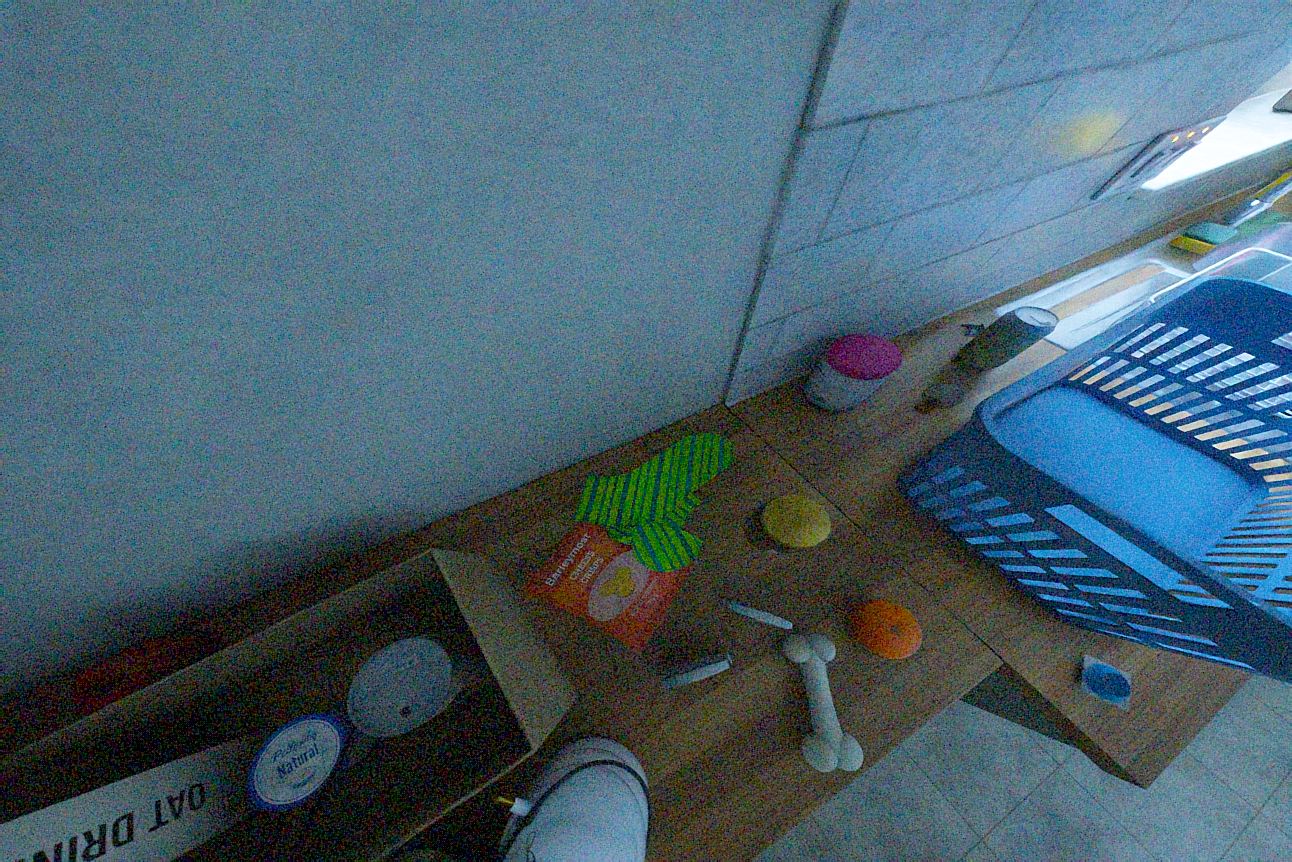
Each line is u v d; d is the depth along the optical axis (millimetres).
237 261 157
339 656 378
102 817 235
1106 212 605
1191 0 272
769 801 316
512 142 165
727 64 177
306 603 410
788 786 322
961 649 378
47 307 143
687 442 523
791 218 277
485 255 203
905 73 216
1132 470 488
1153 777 322
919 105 241
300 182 145
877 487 482
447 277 204
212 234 146
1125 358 511
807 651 355
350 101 133
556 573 416
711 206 244
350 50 123
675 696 359
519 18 134
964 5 197
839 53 189
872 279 427
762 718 348
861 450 515
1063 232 593
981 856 865
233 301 168
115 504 232
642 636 382
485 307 232
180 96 116
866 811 909
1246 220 774
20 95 104
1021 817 900
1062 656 374
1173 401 554
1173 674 364
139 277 147
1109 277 734
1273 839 875
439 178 164
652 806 294
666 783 324
